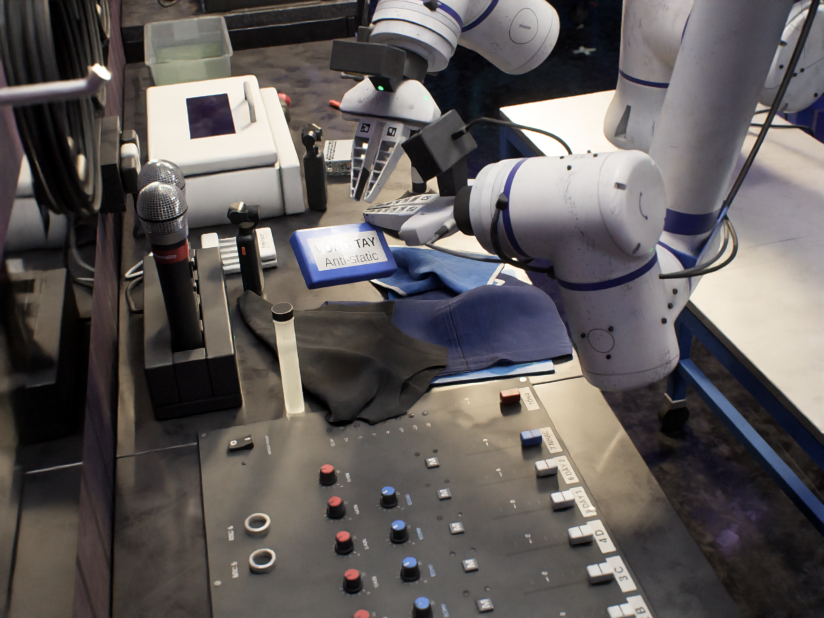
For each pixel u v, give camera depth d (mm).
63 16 832
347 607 951
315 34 2418
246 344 1326
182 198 1109
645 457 2388
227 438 1163
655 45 1656
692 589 956
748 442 2113
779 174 1659
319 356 1274
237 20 2363
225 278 1467
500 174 1030
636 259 982
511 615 935
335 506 1042
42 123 709
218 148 1570
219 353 1179
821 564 2094
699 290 1382
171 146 1585
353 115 1200
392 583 973
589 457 1115
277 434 1165
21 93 572
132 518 1069
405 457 1122
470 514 1045
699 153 1023
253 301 1374
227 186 1569
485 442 1137
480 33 1247
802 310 1330
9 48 703
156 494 1098
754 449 2095
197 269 1343
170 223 1100
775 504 2242
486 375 1242
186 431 1184
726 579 2073
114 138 1432
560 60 4617
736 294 1369
